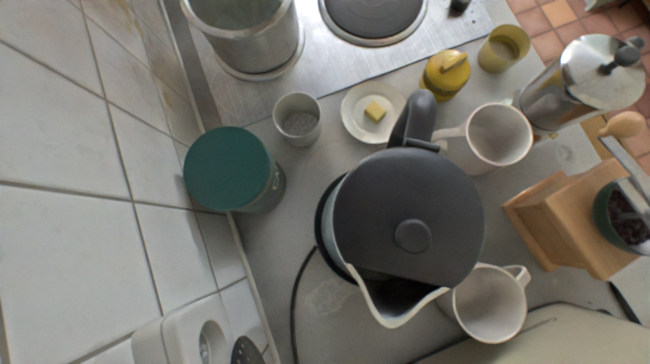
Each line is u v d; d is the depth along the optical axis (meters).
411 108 0.241
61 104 0.195
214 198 0.303
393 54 0.468
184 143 0.372
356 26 0.465
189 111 0.437
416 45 0.470
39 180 0.159
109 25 0.301
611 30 1.480
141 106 0.300
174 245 0.262
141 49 0.355
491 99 0.455
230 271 0.358
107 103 0.246
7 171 0.144
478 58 0.464
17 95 0.166
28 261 0.138
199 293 0.271
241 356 0.215
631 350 0.255
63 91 0.202
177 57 0.470
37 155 0.164
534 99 0.347
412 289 0.243
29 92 0.175
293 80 0.461
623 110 1.396
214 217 0.374
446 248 0.196
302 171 0.436
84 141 0.203
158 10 0.479
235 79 0.463
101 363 0.153
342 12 0.470
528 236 0.402
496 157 0.414
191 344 0.183
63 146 0.184
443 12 0.481
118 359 0.164
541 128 0.370
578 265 0.347
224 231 0.389
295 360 0.380
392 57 0.467
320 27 0.479
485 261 0.408
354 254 0.199
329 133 0.447
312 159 0.440
